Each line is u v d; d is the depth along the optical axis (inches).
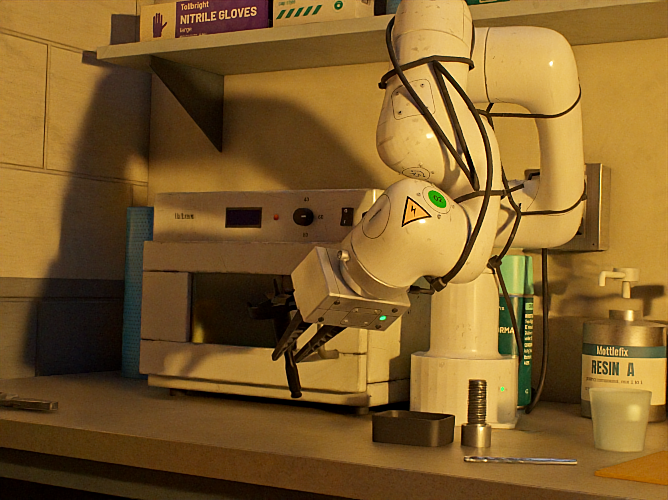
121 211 76.35
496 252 64.70
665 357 54.38
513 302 57.86
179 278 57.32
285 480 40.55
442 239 40.38
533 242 51.01
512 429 49.62
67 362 72.16
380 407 56.76
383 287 41.80
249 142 74.11
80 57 72.88
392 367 54.13
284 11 64.99
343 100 70.46
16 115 68.35
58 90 71.27
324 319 43.27
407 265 40.95
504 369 50.81
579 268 62.10
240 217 56.39
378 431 44.34
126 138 76.68
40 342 70.17
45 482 49.17
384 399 53.50
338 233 53.42
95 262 74.28
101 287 74.72
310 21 63.94
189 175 76.63
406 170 42.28
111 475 47.21
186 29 68.74
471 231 41.26
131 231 68.94
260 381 54.47
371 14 63.64
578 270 62.13
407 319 55.38
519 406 57.81
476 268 41.71
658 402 53.83
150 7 70.28
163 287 57.84
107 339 75.27
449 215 40.59
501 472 38.09
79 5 72.75
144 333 58.38
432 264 41.06
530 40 45.61
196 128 76.47
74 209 72.59
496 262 50.89
